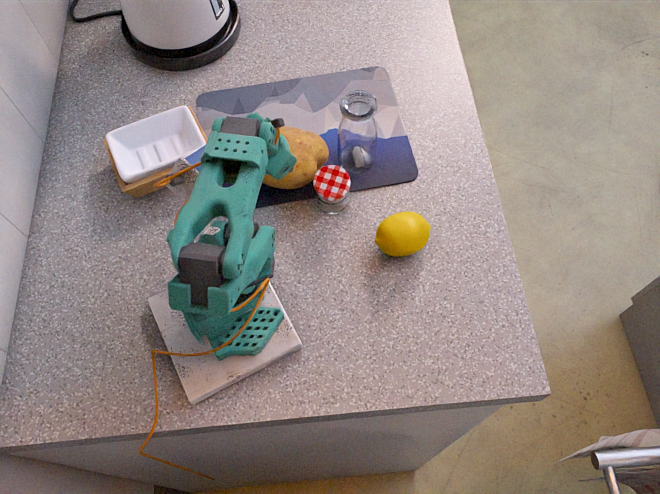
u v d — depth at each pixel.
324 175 0.681
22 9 0.750
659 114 1.936
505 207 1.777
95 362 0.639
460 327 0.652
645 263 1.684
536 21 2.145
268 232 0.539
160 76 0.832
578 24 2.135
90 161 0.764
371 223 0.716
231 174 0.499
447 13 0.885
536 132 1.908
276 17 0.886
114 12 0.886
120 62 0.846
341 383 0.624
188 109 0.742
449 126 0.785
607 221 1.750
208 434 0.652
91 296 0.675
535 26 2.133
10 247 0.669
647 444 0.666
